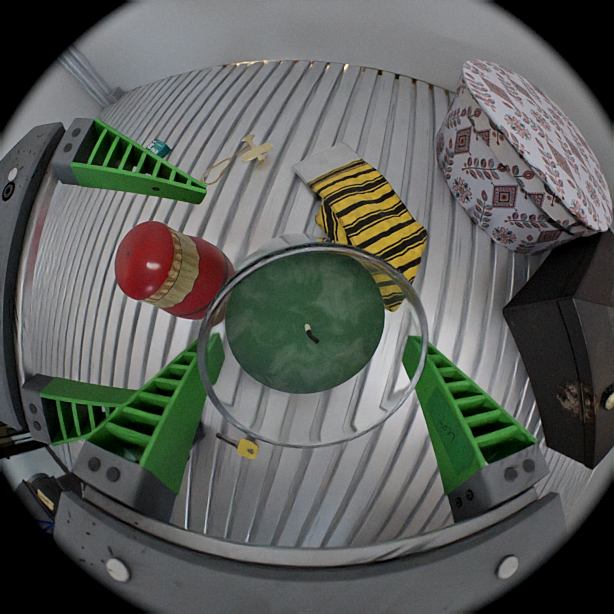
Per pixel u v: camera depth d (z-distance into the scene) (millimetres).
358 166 248
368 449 235
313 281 107
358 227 228
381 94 275
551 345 158
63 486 144
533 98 123
